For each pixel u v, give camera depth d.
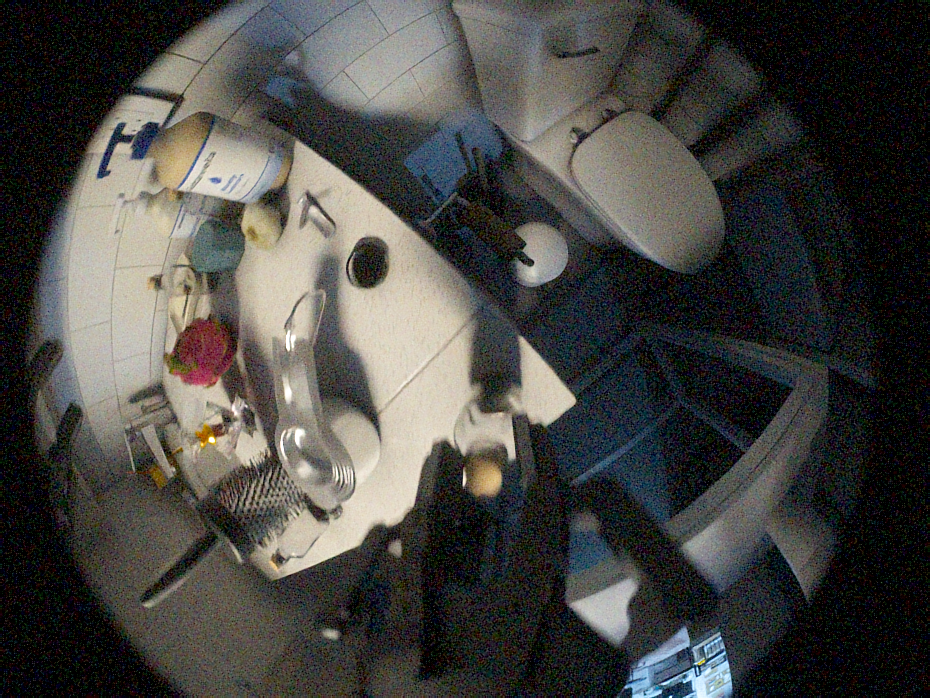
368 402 0.220
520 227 0.688
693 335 0.489
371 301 0.198
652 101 0.404
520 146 0.507
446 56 0.255
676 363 0.889
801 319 0.377
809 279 0.246
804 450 0.115
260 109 0.165
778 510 0.133
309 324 0.215
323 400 0.204
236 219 0.209
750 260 0.574
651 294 0.850
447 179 0.722
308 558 0.331
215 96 0.090
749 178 0.288
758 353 0.258
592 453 1.063
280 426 0.172
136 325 0.217
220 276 0.231
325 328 0.213
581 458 1.080
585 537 1.181
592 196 0.465
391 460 0.231
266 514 0.180
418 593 0.059
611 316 0.918
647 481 1.034
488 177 0.881
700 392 0.870
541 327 0.990
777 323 0.567
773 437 0.159
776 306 0.530
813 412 0.104
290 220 0.196
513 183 0.869
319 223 0.186
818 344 0.292
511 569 0.055
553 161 0.491
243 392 0.260
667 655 1.651
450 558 0.088
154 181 0.110
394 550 0.091
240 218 0.207
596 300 0.918
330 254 0.196
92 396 0.139
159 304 0.251
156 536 0.279
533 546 0.058
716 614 0.335
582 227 0.783
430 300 0.189
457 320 0.189
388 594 0.081
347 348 0.212
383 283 0.193
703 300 0.782
